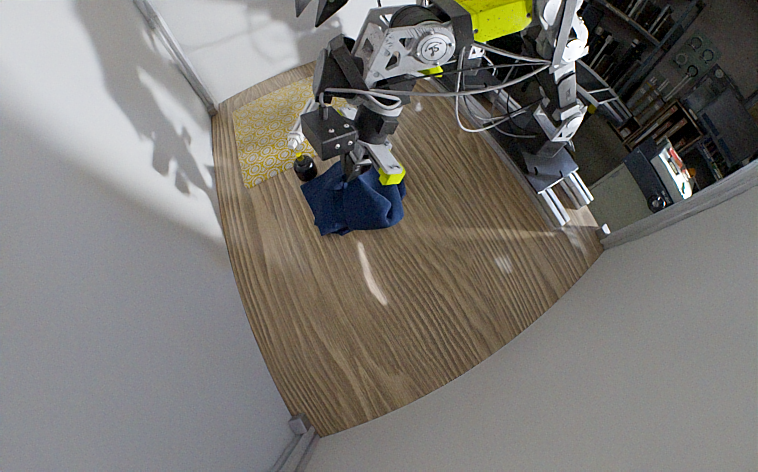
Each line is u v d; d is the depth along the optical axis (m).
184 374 0.171
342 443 0.265
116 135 0.166
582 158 1.482
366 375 0.343
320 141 0.233
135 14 0.171
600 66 1.384
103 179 0.142
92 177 0.125
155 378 0.132
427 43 0.161
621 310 0.184
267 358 0.351
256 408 0.250
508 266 0.394
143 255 0.186
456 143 0.483
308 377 0.342
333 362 0.351
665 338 0.092
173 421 0.121
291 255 0.409
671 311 0.105
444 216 0.427
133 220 0.183
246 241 0.420
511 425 0.155
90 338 0.084
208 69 0.449
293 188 0.453
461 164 0.465
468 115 0.495
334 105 0.525
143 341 0.140
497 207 0.432
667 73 0.785
